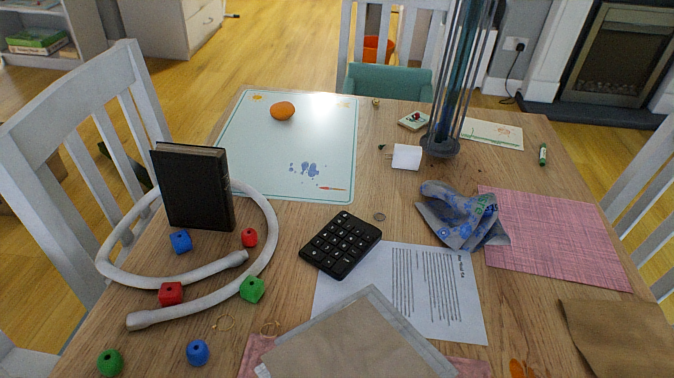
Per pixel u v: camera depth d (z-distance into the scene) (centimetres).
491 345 53.6
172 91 261.3
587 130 253.6
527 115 104.1
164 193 62.2
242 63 301.5
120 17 286.4
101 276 78.4
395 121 97.8
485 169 84.5
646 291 62.1
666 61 249.2
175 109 243.9
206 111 244.2
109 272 57.1
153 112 90.4
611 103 269.3
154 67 287.3
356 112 99.6
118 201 179.3
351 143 88.8
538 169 85.6
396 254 64.8
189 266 60.7
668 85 255.1
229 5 409.5
